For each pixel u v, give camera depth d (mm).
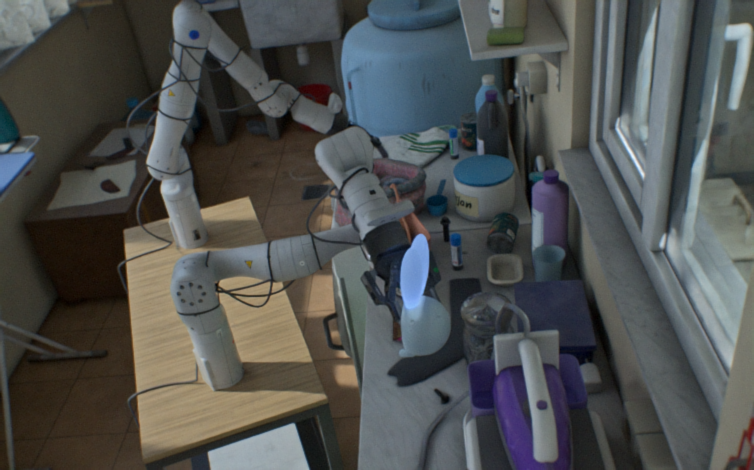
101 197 3138
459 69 2416
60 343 3101
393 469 1306
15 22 3050
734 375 817
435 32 2428
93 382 2875
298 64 4632
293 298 3161
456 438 1346
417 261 1142
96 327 3162
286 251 1551
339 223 2004
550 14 1748
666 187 1176
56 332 3168
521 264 1714
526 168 2300
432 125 2494
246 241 2215
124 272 3191
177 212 2145
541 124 2081
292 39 4102
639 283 1253
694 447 968
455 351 1521
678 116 1104
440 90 2429
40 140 3356
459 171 1930
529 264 1747
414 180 1921
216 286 1622
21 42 3096
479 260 1784
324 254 1574
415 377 1475
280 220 3701
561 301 1531
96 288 3246
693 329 1087
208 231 2289
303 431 2340
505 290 1678
